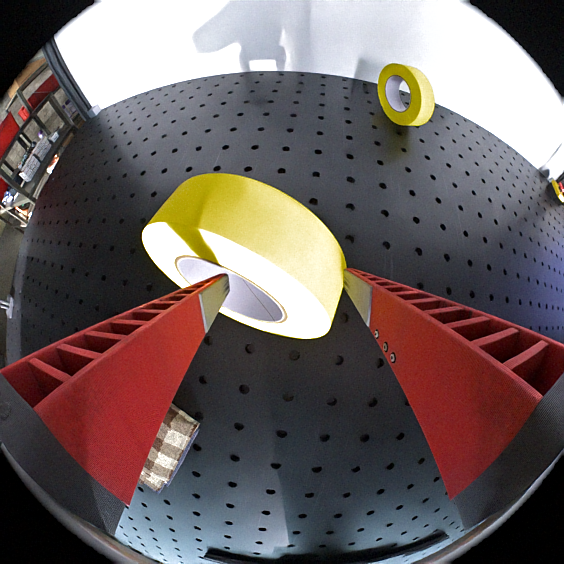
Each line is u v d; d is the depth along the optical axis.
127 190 0.337
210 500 0.201
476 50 0.145
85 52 0.187
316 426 0.233
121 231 0.314
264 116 0.365
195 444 0.237
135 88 0.434
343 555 0.145
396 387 0.240
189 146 0.354
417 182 0.315
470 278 0.270
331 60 0.370
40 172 0.687
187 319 0.073
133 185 0.339
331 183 0.316
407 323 0.055
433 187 0.312
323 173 0.321
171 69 0.396
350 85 0.398
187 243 0.107
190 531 0.172
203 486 0.209
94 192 0.347
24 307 0.290
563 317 0.221
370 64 0.353
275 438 0.231
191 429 0.223
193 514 0.189
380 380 0.244
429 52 0.245
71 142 0.441
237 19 0.259
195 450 0.226
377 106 0.372
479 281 0.267
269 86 0.400
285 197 0.105
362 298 0.092
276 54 0.372
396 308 0.062
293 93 0.387
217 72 0.430
